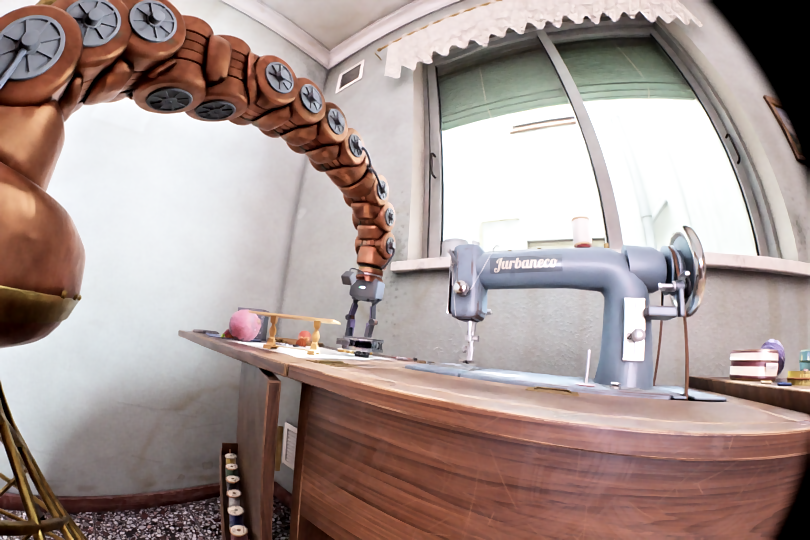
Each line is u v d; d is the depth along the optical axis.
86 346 0.660
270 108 0.313
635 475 0.096
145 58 0.138
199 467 0.953
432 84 0.920
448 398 0.189
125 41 0.108
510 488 0.155
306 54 1.221
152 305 0.836
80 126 0.530
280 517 0.942
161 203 0.825
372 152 0.978
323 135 0.398
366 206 0.575
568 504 0.124
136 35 0.114
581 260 0.293
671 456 0.072
